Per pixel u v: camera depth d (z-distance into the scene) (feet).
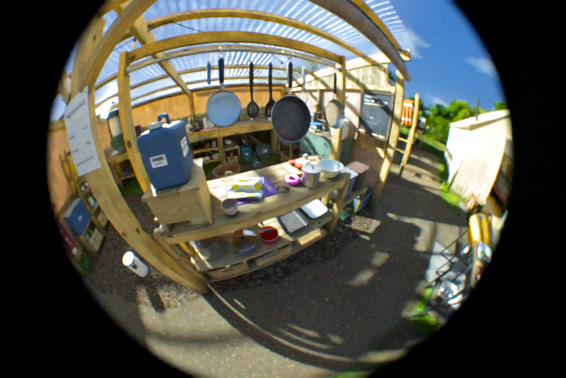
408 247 2.766
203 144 8.861
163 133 1.171
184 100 7.788
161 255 1.316
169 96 7.033
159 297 1.270
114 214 0.664
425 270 1.501
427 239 2.573
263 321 1.599
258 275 2.970
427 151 12.485
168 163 1.306
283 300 2.230
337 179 2.987
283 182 2.954
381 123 4.359
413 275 1.661
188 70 4.385
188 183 1.549
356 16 0.941
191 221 1.790
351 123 6.071
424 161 9.427
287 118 2.232
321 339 0.954
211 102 1.646
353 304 1.748
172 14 1.064
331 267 3.086
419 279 1.370
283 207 2.333
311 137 6.754
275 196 2.519
